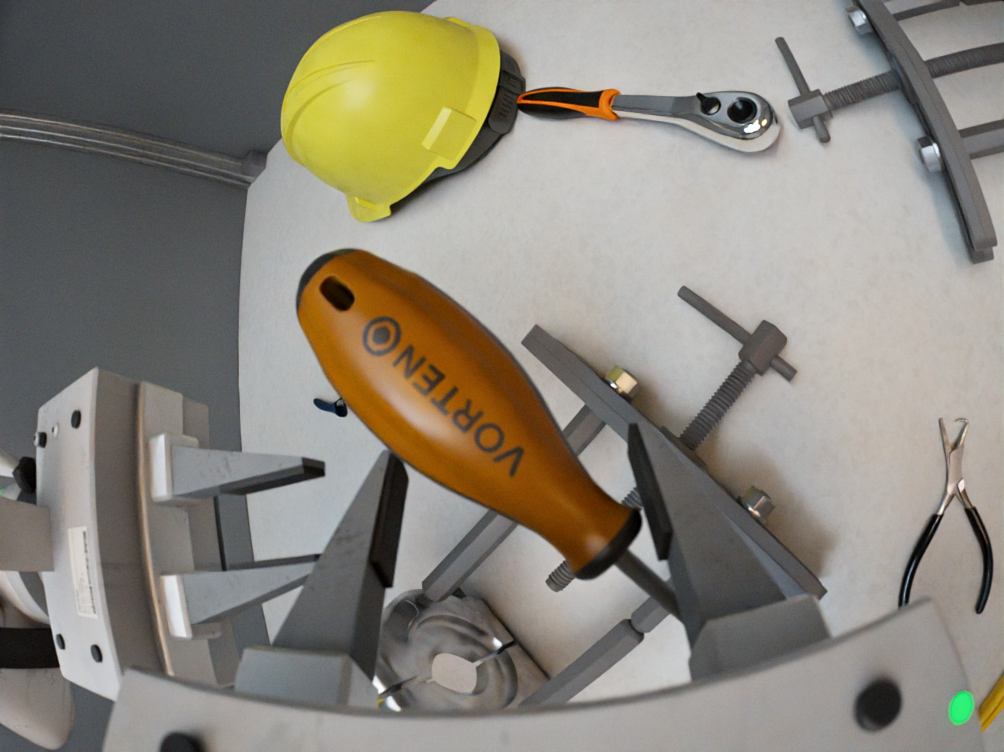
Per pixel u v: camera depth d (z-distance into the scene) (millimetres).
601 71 386
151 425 137
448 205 491
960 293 209
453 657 450
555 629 382
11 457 123
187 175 754
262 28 523
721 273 321
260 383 732
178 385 700
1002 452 183
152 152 659
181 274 731
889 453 240
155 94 568
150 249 686
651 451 103
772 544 234
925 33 194
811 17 260
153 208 694
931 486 218
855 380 259
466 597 419
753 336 286
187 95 601
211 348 761
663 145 350
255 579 111
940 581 201
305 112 395
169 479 127
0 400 436
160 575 119
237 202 840
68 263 557
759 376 301
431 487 480
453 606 386
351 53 359
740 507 247
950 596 193
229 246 816
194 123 673
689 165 336
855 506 251
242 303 807
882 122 237
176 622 113
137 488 127
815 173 275
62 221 546
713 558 78
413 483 496
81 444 115
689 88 334
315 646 72
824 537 262
